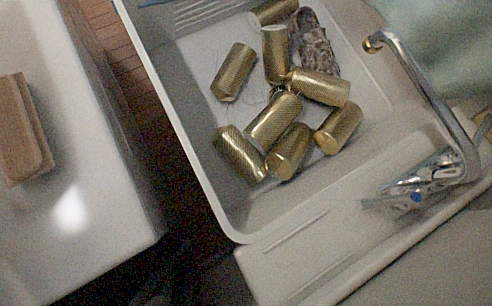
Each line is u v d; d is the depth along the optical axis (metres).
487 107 0.618
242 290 0.716
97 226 0.368
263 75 0.939
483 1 0.467
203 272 1.134
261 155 0.805
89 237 0.364
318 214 0.512
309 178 0.687
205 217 1.283
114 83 1.021
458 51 0.566
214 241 1.257
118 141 0.441
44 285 0.343
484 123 0.529
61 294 0.344
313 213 0.512
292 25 0.963
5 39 0.430
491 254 0.362
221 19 0.972
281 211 0.535
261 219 0.556
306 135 0.818
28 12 0.448
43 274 0.346
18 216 0.362
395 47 0.458
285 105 0.794
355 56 0.999
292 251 0.489
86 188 0.380
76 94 0.417
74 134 0.400
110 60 1.458
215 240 1.259
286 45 0.868
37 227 0.361
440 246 0.437
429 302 0.343
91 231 0.366
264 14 0.933
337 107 0.875
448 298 0.332
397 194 0.477
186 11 0.851
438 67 0.612
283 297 0.467
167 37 0.907
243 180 0.830
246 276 0.472
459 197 0.508
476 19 0.498
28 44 0.432
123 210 0.377
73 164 0.388
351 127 0.836
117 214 0.375
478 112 0.608
